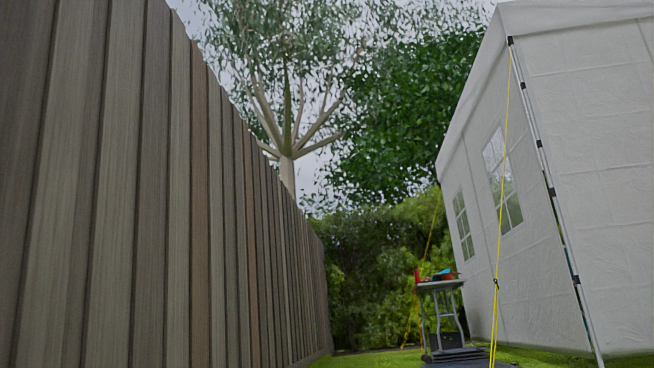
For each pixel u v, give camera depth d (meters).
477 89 3.591
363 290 7.322
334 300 6.783
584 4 2.845
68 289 0.998
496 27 2.990
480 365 3.307
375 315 7.236
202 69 2.118
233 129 2.577
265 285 2.899
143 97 1.465
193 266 1.706
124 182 1.273
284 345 3.228
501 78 3.055
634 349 2.217
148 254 1.361
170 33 1.800
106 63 1.265
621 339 2.237
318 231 7.654
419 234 7.544
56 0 1.082
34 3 1.003
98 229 1.118
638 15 2.783
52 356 0.905
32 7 0.995
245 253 2.526
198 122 1.968
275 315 3.051
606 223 2.423
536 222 2.757
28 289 0.863
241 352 2.180
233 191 2.438
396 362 4.053
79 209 1.073
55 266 0.947
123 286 1.223
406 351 5.535
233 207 2.399
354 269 7.536
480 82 3.473
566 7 2.855
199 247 1.793
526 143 2.758
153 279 1.373
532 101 2.692
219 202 2.125
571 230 2.428
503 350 4.213
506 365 3.146
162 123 1.615
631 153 2.528
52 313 0.920
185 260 1.668
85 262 1.070
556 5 2.867
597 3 2.836
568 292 2.435
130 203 1.317
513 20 2.865
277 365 2.932
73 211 1.029
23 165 0.908
